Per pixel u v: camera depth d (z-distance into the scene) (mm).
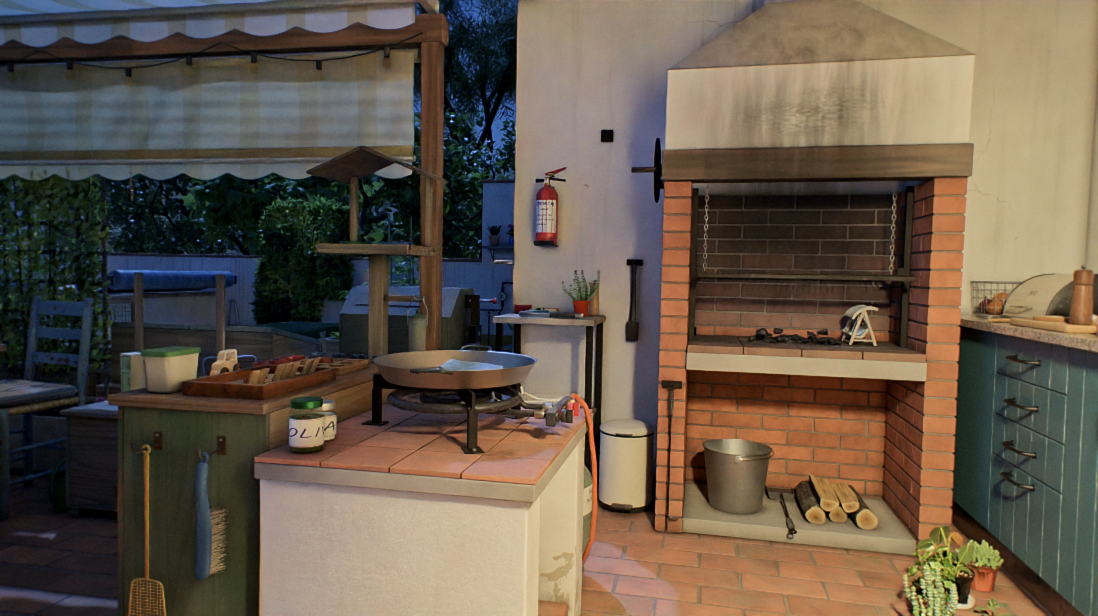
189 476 1650
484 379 1657
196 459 1644
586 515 2306
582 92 3495
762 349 2730
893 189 3147
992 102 3114
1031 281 2835
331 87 3206
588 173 3506
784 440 3256
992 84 3111
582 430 1962
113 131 3465
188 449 1647
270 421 1617
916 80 2590
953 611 1926
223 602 1645
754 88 2710
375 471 1481
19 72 3551
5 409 2887
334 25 3091
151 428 1666
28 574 2400
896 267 3061
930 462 2638
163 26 3273
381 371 1731
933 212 2598
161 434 1659
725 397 3309
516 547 1439
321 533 1533
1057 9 3047
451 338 3362
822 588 2386
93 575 2391
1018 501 2318
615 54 3452
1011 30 3087
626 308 3496
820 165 2658
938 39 2620
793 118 2685
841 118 2649
